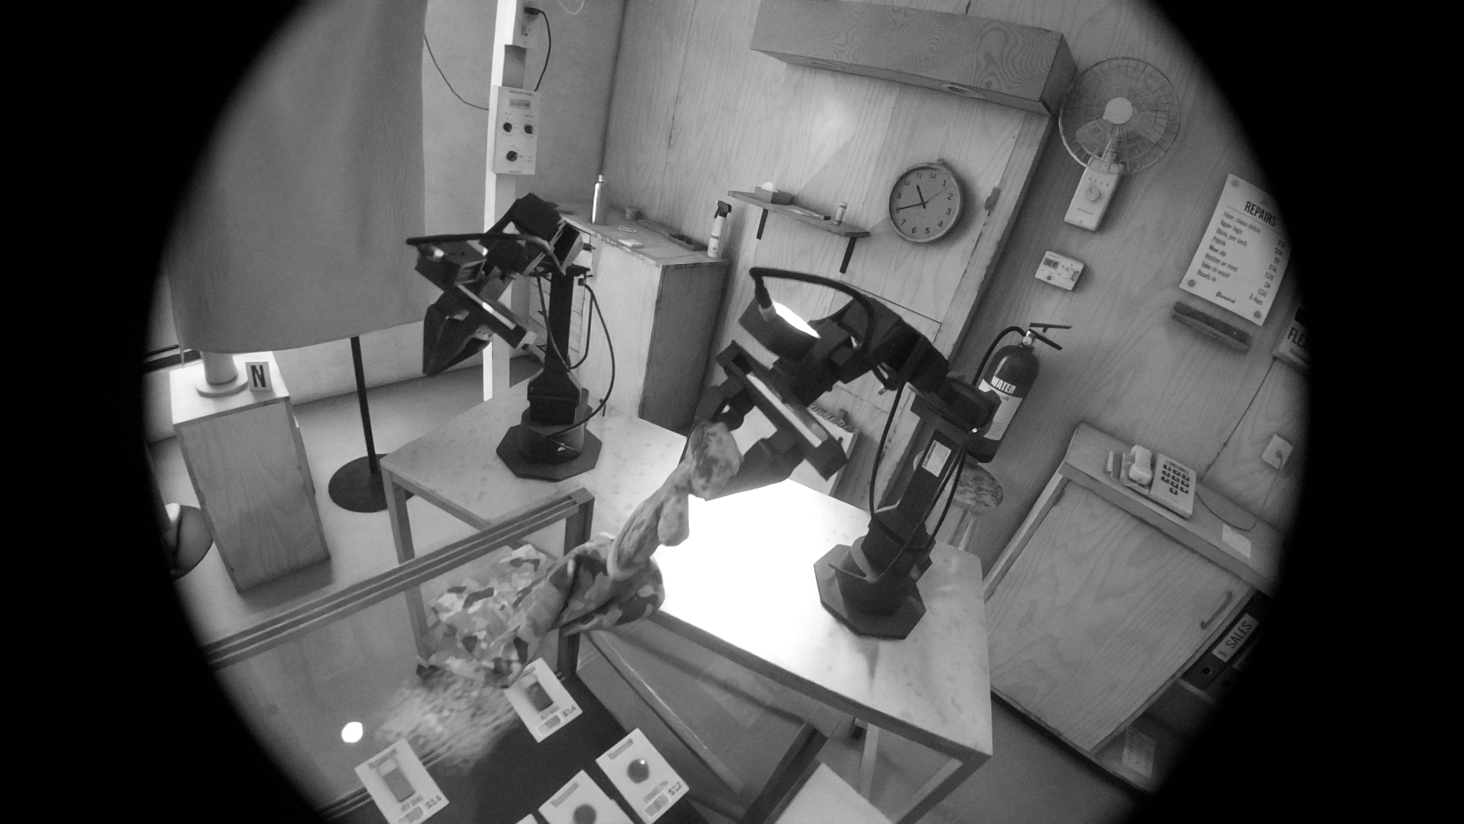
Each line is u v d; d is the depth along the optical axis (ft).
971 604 3.108
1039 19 4.344
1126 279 4.488
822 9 4.723
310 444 6.275
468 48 6.388
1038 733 4.962
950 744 2.288
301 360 6.669
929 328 5.573
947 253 5.253
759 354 7.223
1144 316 4.458
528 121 4.038
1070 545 4.267
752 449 1.338
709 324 7.869
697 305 7.430
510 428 3.590
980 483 5.296
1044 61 3.669
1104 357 4.776
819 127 5.819
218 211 2.814
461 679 1.466
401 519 3.291
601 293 7.498
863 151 5.558
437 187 7.040
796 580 2.992
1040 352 5.171
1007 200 4.744
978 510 4.946
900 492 6.654
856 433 6.276
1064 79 4.099
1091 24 4.062
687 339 7.635
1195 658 3.684
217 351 3.298
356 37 2.950
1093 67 4.179
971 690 2.545
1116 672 4.179
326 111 3.033
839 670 2.516
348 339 7.068
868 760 3.830
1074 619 4.363
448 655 1.514
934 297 5.456
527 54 7.018
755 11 6.278
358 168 3.488
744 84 6.678
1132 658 4.064
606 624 1.737
